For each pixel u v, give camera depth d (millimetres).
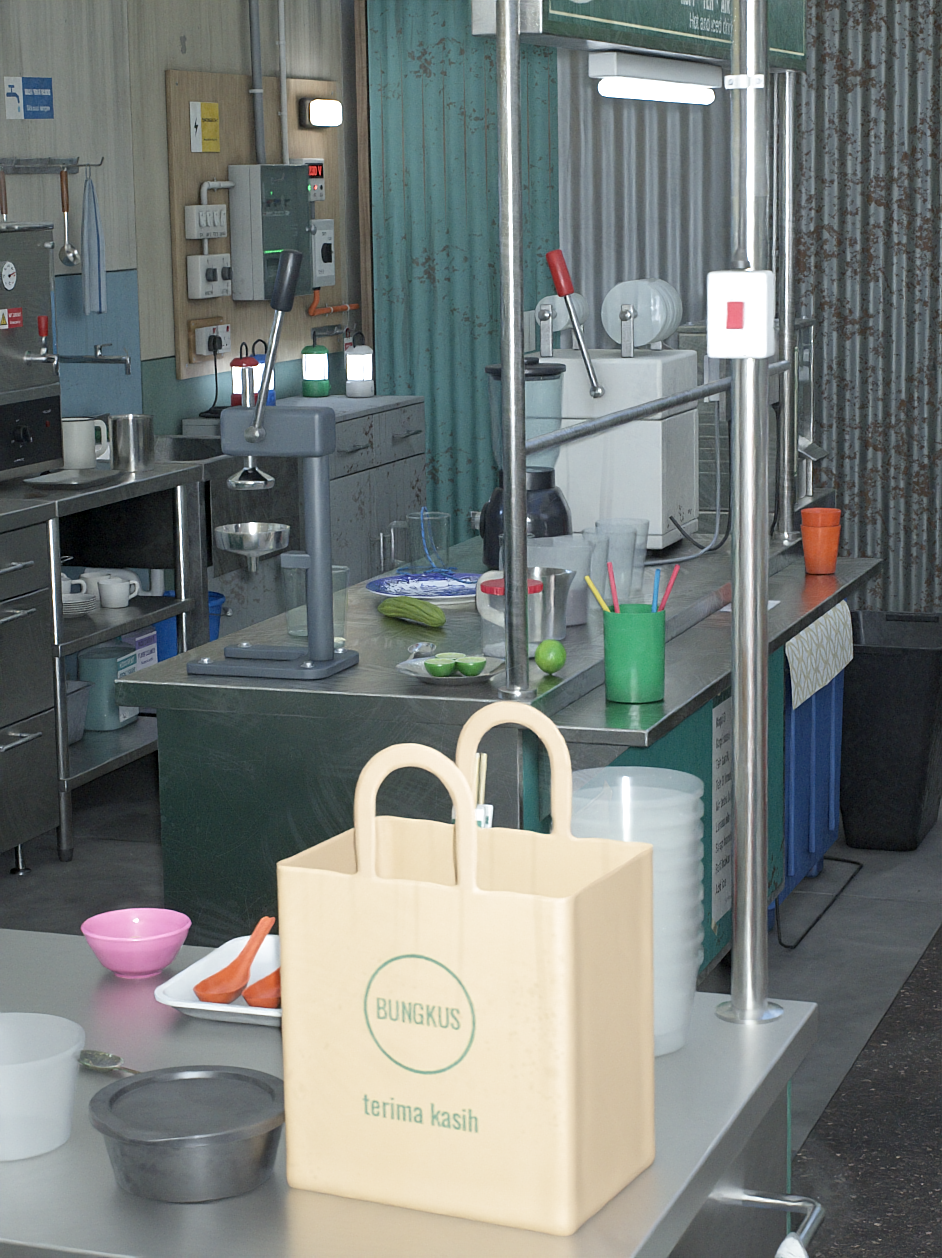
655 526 4915
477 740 1945
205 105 7999
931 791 6173
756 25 2110
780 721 5156
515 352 3521
